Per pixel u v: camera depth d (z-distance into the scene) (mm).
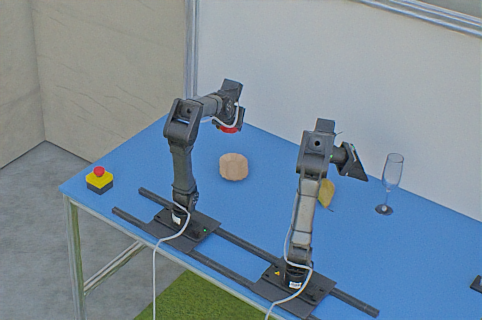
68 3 3623
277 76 2825
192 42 2976
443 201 2599
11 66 3860
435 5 2482
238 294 2352
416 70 2442
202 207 2623
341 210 2598
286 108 2867
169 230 2491
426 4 2317
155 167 2810
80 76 3821
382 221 2549
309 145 2188
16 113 4016
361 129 2686
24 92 4005
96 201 2659
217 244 2473
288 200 2645
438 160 2539
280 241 2479
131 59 3525
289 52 2739
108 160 2850
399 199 2639
